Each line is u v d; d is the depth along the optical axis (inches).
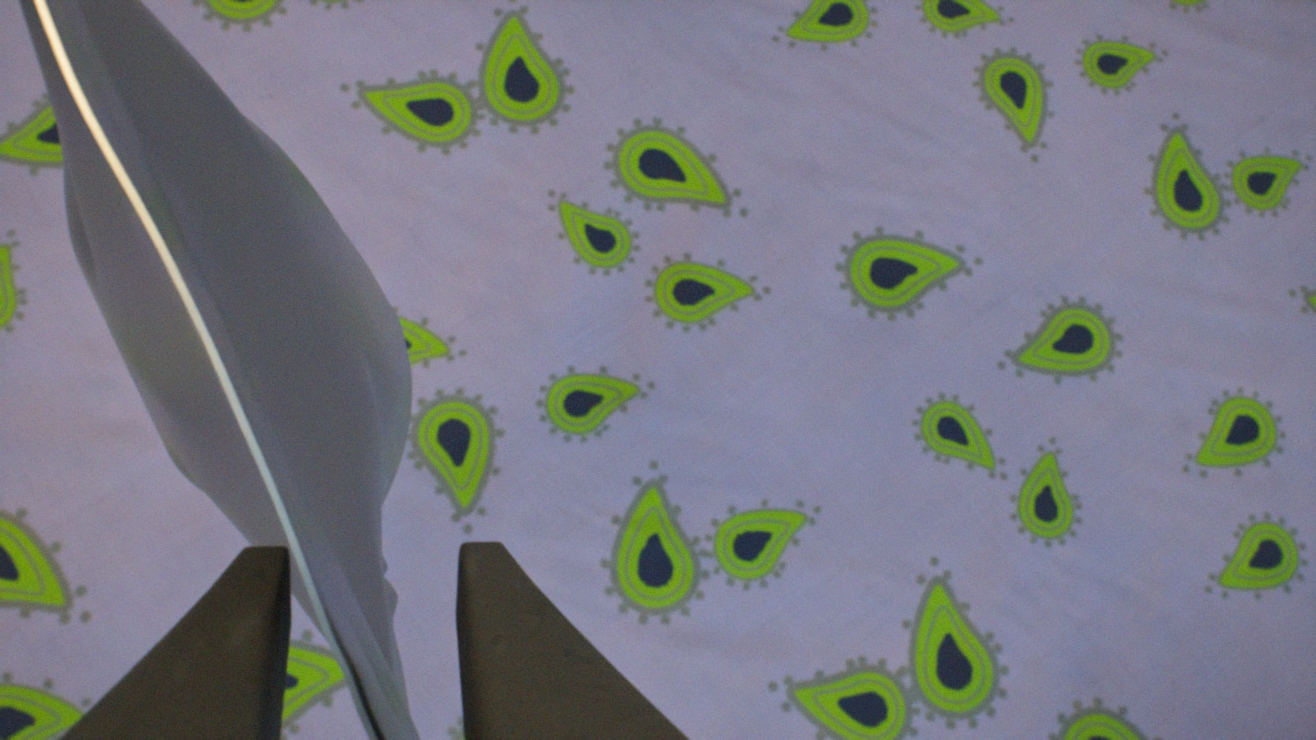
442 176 19.32
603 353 18.91
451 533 17.81
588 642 3.94
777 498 18.68
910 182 20.54
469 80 19.85
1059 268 20.50
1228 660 19.03
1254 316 20.80
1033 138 21.13
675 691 17.66
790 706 17.84
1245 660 19.07
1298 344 20.78
